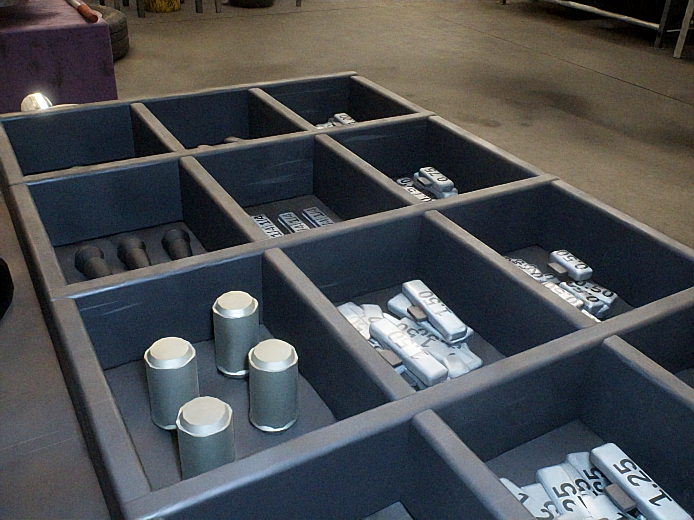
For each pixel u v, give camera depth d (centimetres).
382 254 41.2
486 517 23.2
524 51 434.1
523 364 29.2
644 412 29.7
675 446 28.7
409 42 441.8
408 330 37.2
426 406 26.8
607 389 31.3
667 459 29.2
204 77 358.5
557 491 27.7
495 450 30.8
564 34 481.2
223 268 35.9
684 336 35.0
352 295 41.5
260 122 59.9
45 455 30.3
